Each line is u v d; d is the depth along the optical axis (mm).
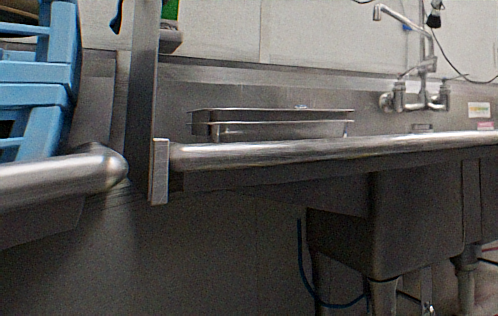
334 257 868
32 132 353
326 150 622
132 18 832
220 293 893
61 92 362
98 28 795
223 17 971
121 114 802
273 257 991
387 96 1225
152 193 442
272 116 631
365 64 1251
